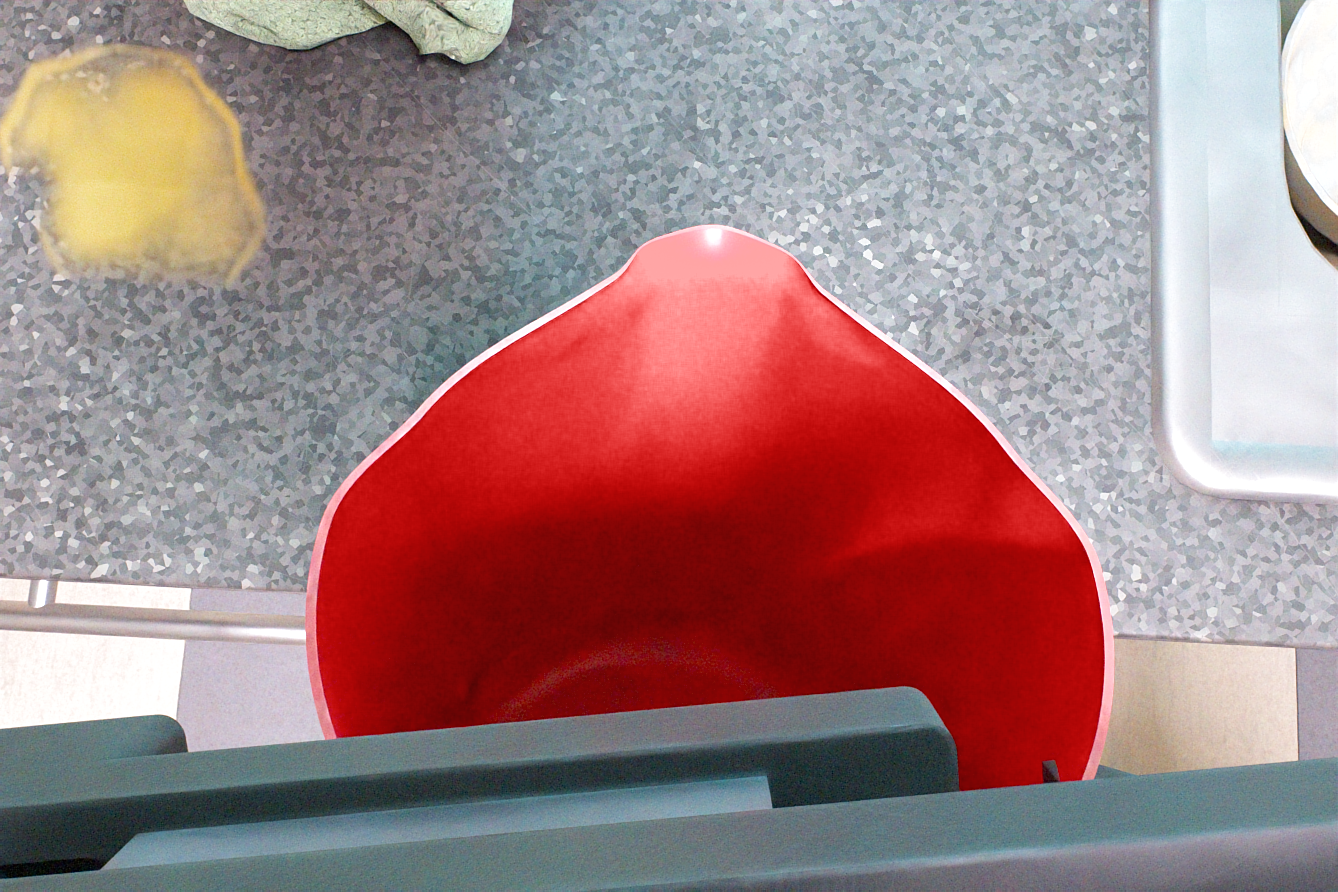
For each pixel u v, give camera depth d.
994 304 0.363
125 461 0.351
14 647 1.231
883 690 0.077
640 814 0.068
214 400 0.354
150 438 0.352
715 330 0.161
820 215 0.367
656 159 0.369
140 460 0.351
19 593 1.240
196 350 0.357
